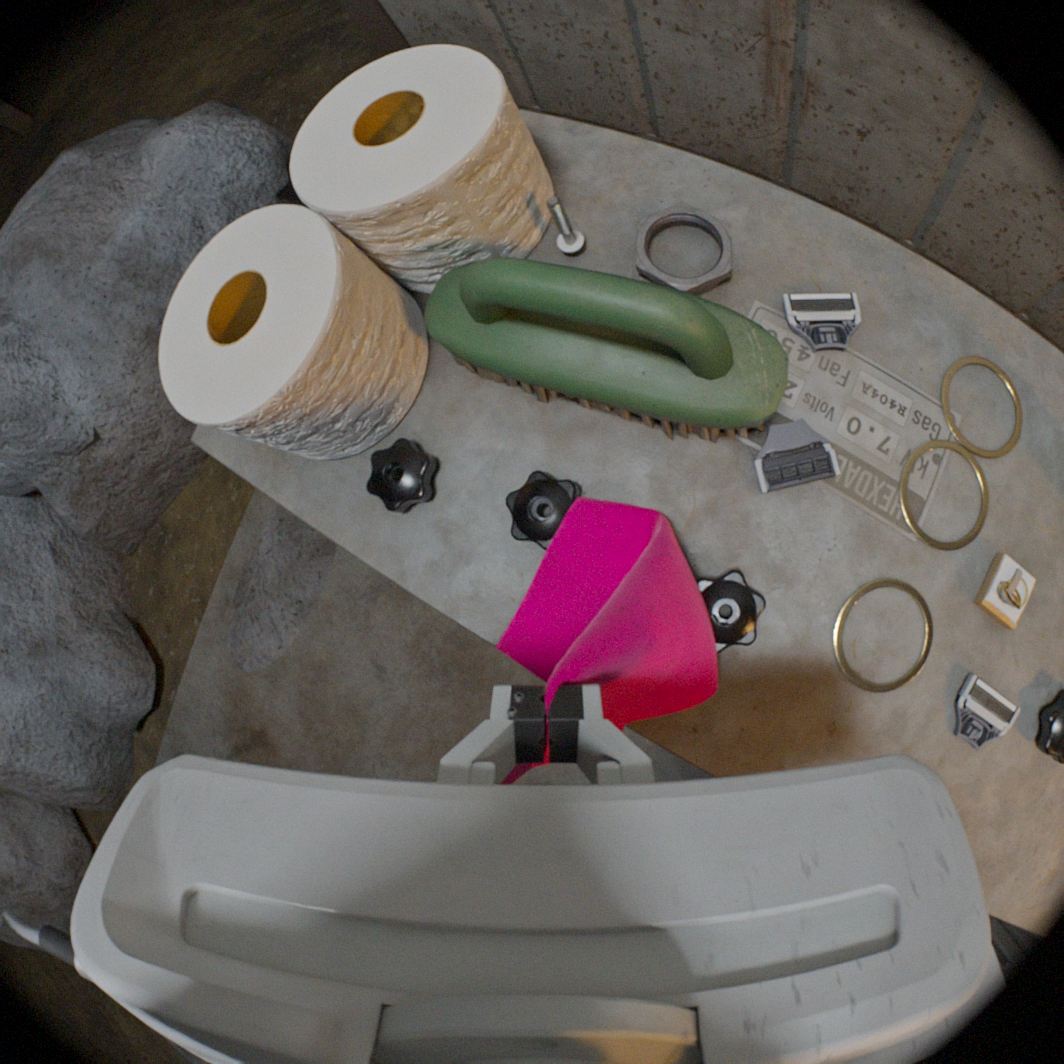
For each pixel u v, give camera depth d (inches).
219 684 50.56
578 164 12.54
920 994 2.42
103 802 52.36
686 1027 2.66
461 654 43.47
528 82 32.65
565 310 8.92
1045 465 8.81
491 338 10.87
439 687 43.82
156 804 4.47
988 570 9.24
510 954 3.51
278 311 9.91
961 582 9.44
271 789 4.83
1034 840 8.02
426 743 43.84
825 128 22.83
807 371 10.73
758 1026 2.62
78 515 47.72
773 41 18.79
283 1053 2.38
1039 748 8.12
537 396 12.21
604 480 11.91
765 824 4.24
